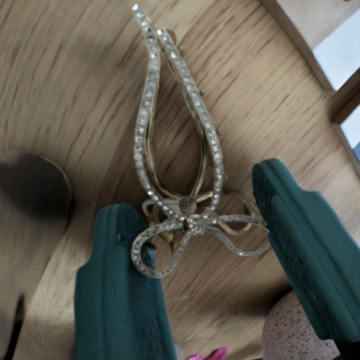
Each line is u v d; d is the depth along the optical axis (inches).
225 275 5.13
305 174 3.99
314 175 4.13
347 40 2.02
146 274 2.12
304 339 5.01
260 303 7.44
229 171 3.19
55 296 2.86
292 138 3.27
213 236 4.01
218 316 6.68
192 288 4.88
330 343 4.67
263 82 2.40
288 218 2.06
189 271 4.39
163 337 1.97
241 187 3.52
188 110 2.25
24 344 3.00
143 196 2.74
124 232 1.99
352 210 5.85
